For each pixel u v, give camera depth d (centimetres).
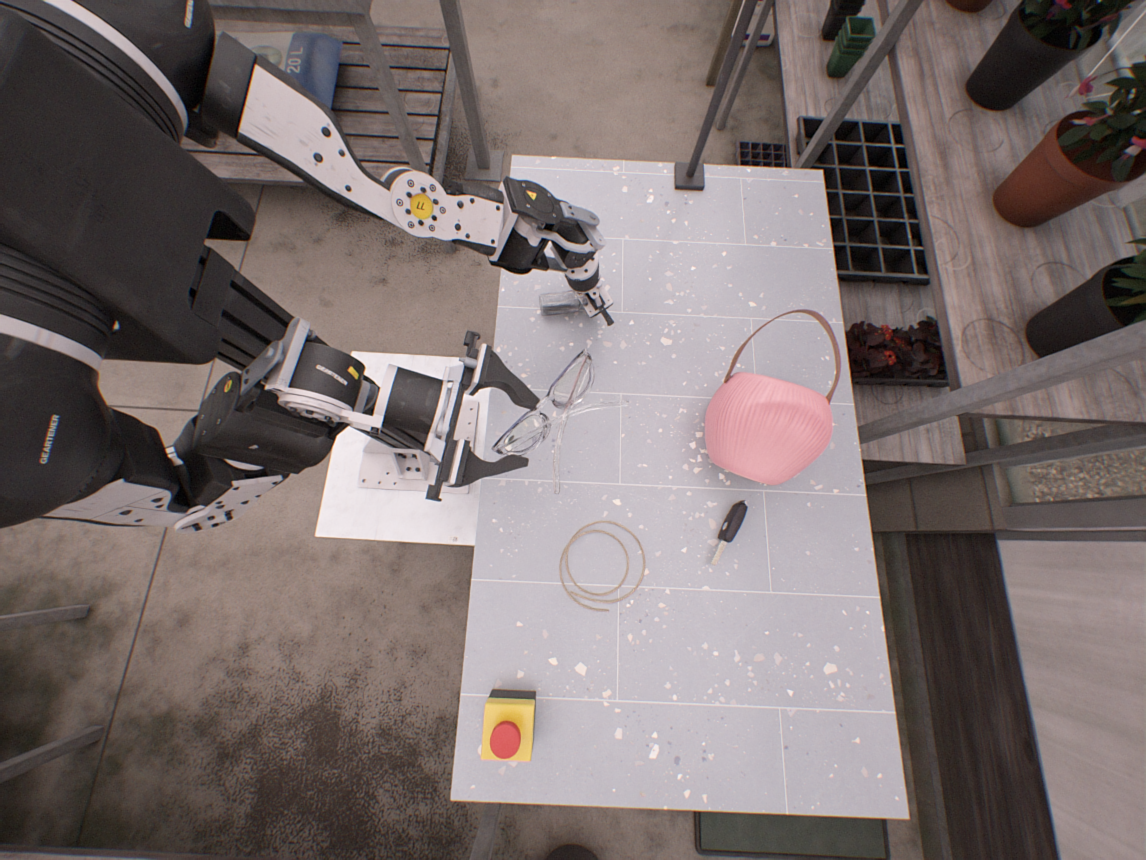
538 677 60.6
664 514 66.7
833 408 71.6
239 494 38.9
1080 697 84.6
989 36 81.2
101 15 24.5
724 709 59.9
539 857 113.1
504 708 54.8
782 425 54.4
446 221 42.6
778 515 66.9
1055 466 142.7
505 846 113.6
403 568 130.9
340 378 33.5
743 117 178.6
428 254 159.3
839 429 70.7
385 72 97.4
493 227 45.3
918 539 124.7
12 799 114.4
